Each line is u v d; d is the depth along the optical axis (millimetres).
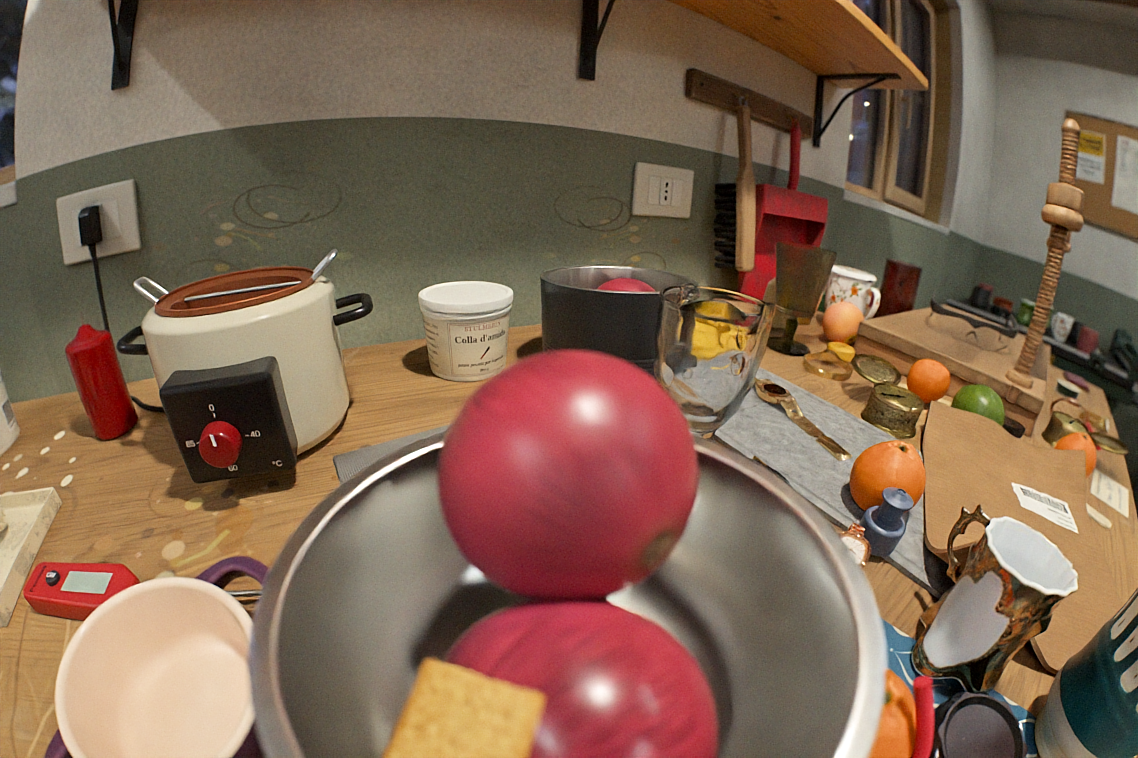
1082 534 171
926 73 1184
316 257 441
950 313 505
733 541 146
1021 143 1410
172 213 336
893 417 343
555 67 479
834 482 281
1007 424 347
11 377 256
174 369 210
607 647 79
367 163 429
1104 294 1131
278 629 76
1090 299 1220
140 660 100
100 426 245
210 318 213
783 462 307
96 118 241
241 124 341
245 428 220
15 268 231
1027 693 92
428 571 159
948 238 1412
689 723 66
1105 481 223
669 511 99
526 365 115
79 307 301
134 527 183
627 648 79
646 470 96
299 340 261
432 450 150
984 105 1337
